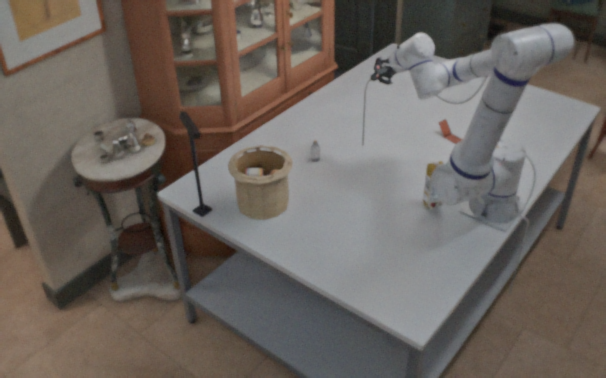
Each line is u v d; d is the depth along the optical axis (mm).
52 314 3108
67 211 2971
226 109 2904
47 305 3159
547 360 2800
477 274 2152
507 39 1720
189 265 3388
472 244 2278
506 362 2803
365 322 2064
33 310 3130
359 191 2558
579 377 2713
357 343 2640
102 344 2948
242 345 2934
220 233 2390
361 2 4791
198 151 3037
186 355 2891
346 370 2528
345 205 2486
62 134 2788
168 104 2904
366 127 2964
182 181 2646
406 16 4943
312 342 2651
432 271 2172
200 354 2895
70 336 2989
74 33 2628
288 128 2974
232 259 3084
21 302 3176
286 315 2779
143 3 2648
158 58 2775
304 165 2720
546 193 3448
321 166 2710
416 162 2717
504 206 2329
